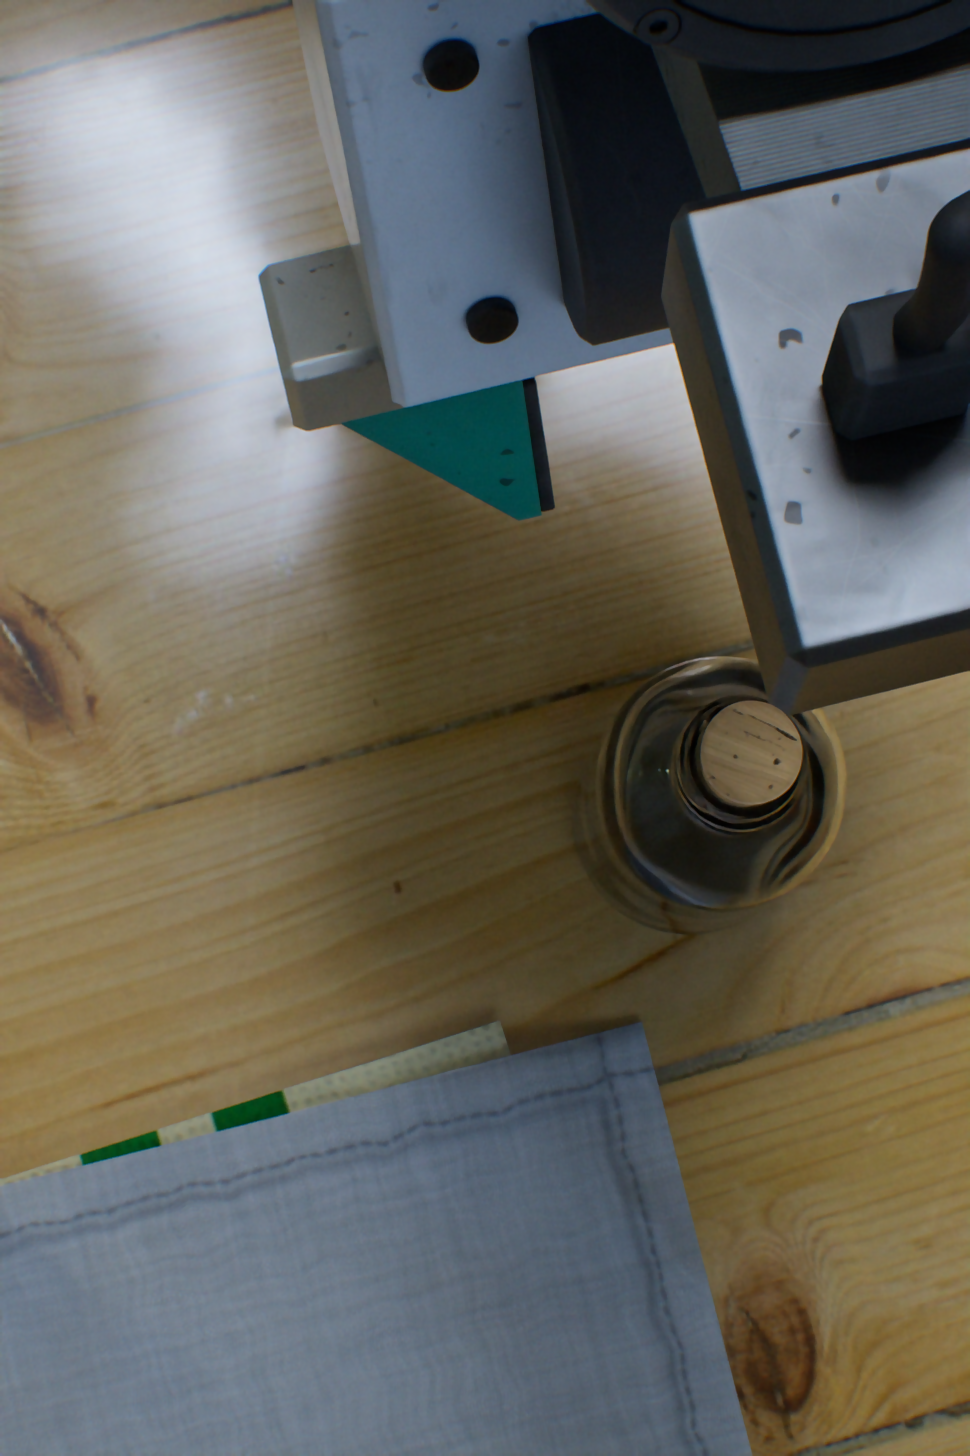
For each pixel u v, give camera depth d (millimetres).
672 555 614
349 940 603
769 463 293
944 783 611
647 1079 600
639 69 369
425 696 609
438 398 412
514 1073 597
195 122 621
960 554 291
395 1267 591
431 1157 594
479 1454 588
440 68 371
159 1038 599
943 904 608
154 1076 598
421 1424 588
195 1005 600
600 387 618
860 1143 602
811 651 290
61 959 600
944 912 608
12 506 610
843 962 606
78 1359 587
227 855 604
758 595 300
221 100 622
